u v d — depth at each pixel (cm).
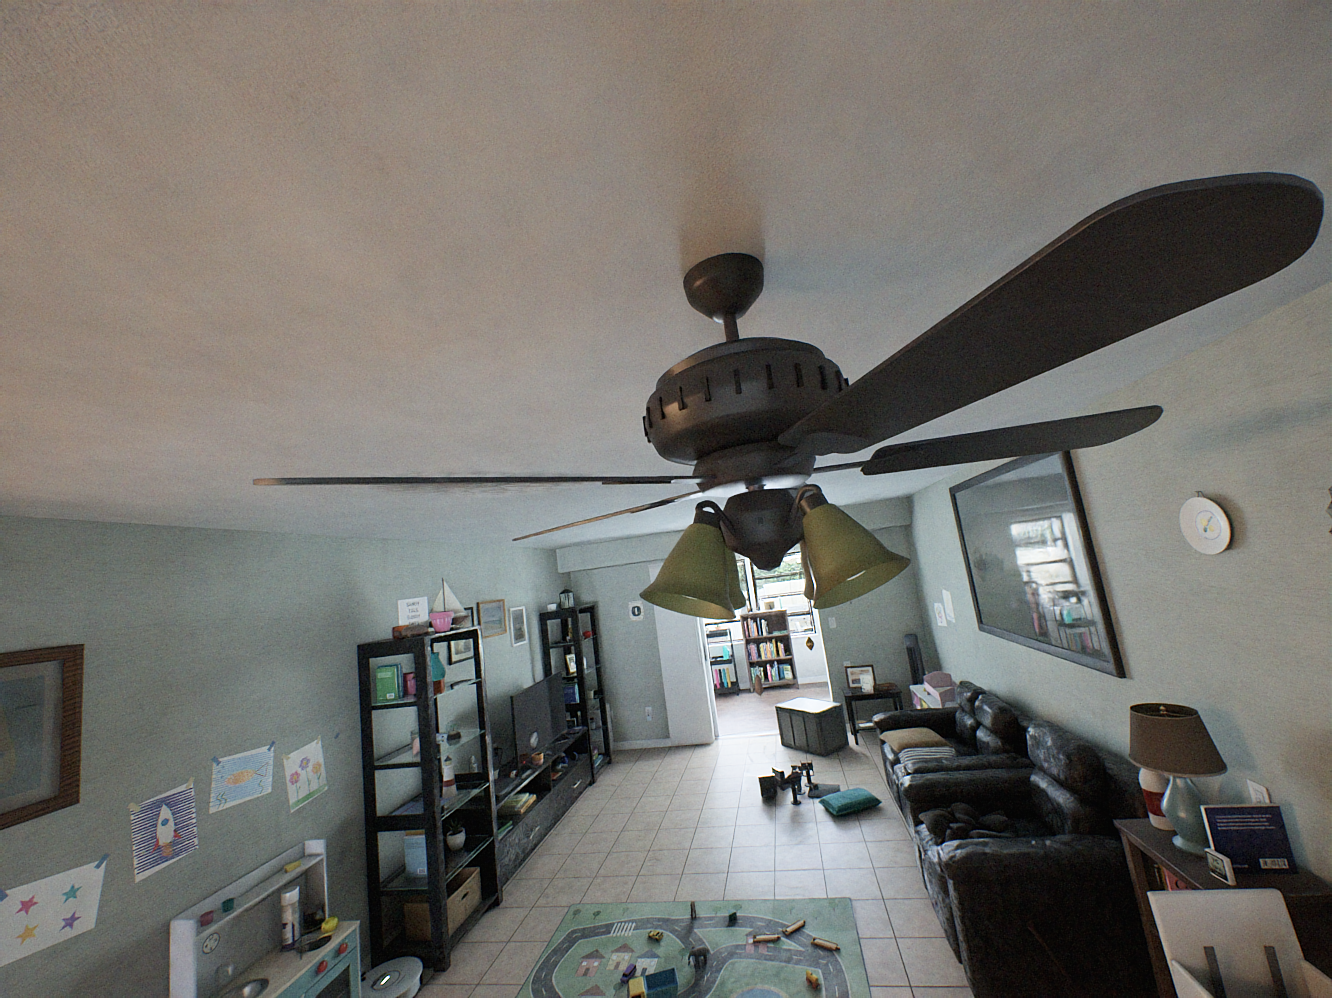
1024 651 330.2
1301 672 151.7
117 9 41.4
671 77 53.2
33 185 55.8
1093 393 209.3
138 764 201.5
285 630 269.0
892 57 54.2
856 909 283.8
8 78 45.3
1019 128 66.1
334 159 57.5
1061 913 205.3
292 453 152.8
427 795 290.7
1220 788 188.9
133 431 122.4
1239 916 141.3
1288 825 163.9
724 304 87.1
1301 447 141.5
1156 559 202.4
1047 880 206.1
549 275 83.7
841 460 283.9
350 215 65.7
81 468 142.0
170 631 218.9
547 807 419.5
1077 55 56.9
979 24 52.0
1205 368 167.2
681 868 346.1
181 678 220.2
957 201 78.8
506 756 447.6
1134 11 52.8
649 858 363.8
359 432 142.9
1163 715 189.0
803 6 48.1
